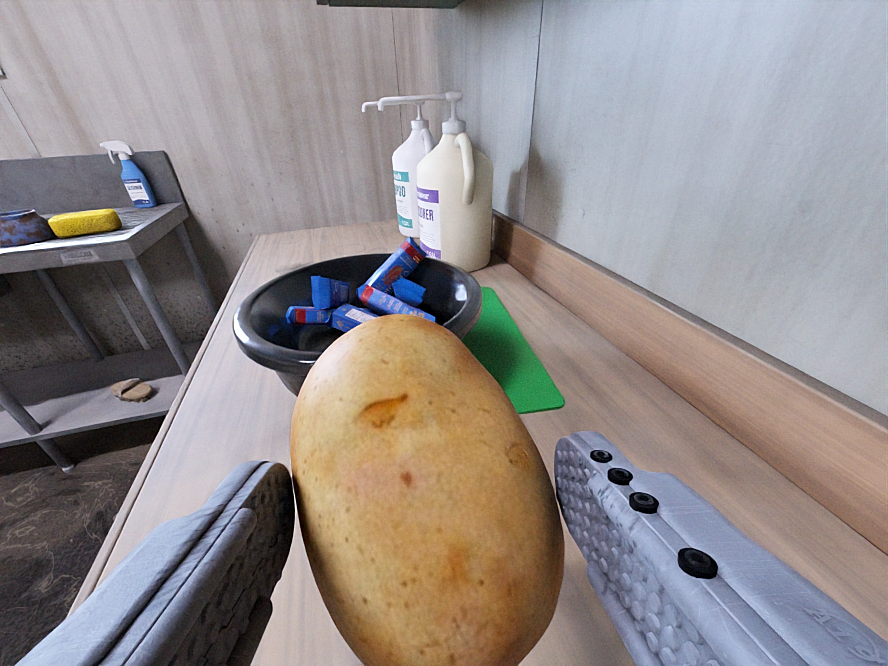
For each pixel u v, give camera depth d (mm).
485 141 845
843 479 285
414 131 894
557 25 538
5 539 1234
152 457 378
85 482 1418
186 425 414
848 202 270
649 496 67
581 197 557
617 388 438
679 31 367
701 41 348
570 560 275
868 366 275
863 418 268
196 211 1614
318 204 1738
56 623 1019
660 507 65
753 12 304
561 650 230
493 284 710
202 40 1343
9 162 1350
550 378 453
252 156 1568
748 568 51
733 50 324
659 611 60
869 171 256
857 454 274
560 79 554
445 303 497
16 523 1282
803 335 312
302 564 281
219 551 63
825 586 254
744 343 353
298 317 441
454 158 659
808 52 276
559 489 104
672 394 426
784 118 297
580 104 522
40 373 1686
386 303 444
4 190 1386
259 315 432
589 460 83
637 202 456
